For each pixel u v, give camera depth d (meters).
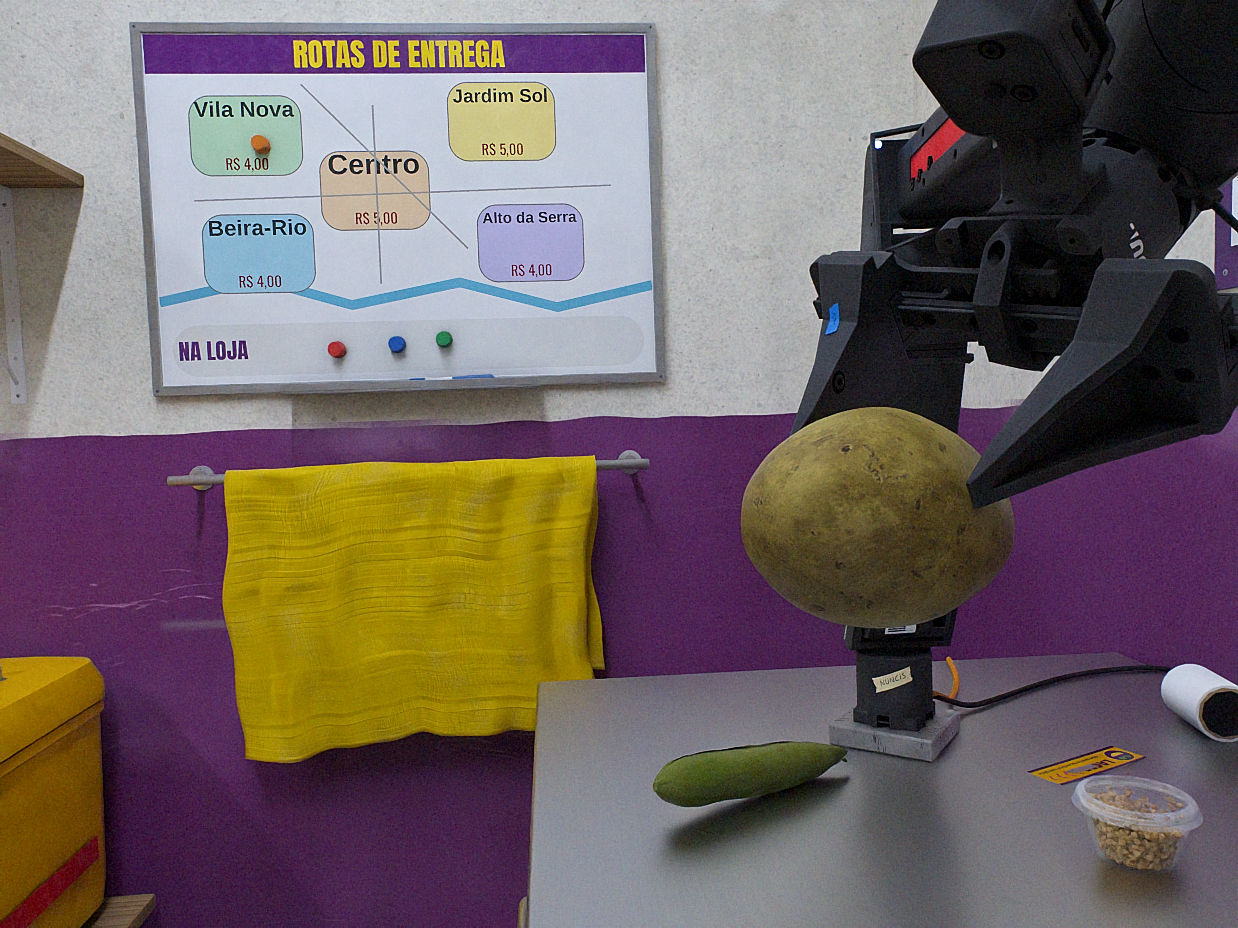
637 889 0.550
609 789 0.697
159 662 1.515
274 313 1.490
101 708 1.432
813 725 0.823
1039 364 0.340
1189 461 0.921
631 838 0.615
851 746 0.763
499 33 1.493
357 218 1.492
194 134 1.467
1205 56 0.300
